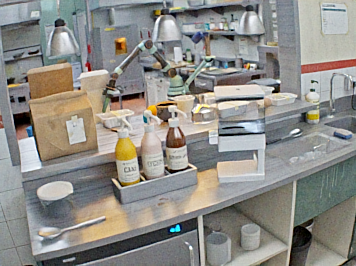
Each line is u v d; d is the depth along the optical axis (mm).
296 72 2026
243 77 4291
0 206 1432
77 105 1435
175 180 1378
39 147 1356
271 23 4249
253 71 4260
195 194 1342
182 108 1936
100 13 7494
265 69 4325
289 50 2038
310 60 2061
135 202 1314
